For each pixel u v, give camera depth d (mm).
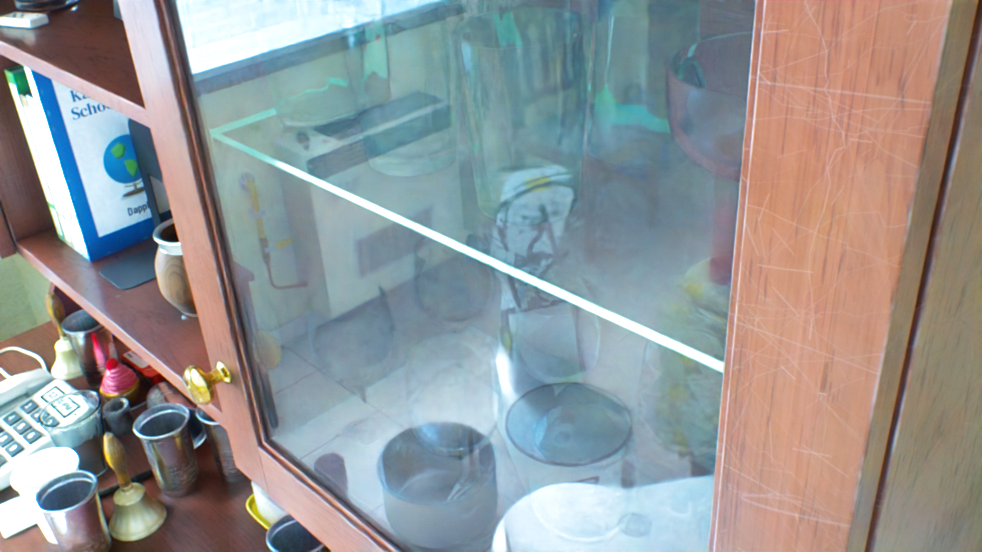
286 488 756
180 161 652
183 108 623
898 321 296
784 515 357
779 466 349
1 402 1533
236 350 720
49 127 1058
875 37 259
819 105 280
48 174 1130
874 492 342
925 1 246
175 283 980
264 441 764
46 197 1176
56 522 1220
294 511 763
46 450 1334
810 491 343
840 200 287
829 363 314
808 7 270
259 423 755
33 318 2620
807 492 344
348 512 690
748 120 305
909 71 256
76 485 1280
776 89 288
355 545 694
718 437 373
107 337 1620
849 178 282
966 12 251
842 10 263
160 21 592
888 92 263
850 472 326
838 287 300
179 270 974
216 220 664
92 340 1596
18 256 2476
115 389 1583
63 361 1679
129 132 1123
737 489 371
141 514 1331
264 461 769
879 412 314
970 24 256
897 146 267
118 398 1542
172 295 989
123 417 1520
